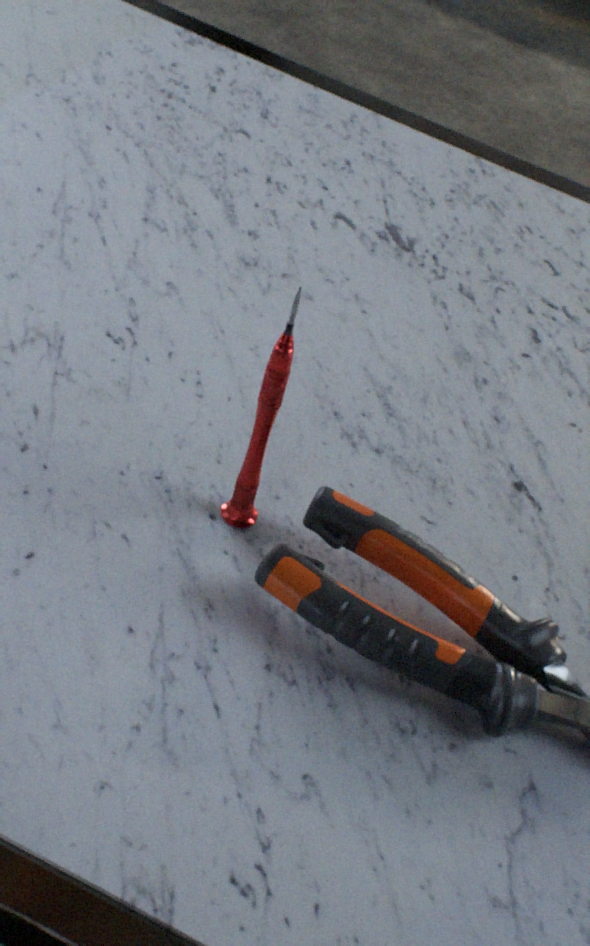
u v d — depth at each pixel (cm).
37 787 57.9
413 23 241.8
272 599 66.6
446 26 243.2
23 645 62.3
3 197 82.4
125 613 64.5
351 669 64.8
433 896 58.2
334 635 63.8
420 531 71.3
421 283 84.7
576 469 76.5
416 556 66.6
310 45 231.0
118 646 63.2
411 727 63.4
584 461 77.1
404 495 72.8
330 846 58.7
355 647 63.6
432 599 66.8
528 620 68.8
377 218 88.1
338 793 60.4
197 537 68.3
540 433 77.9
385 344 80.4
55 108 89.2
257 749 61.1
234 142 90.5
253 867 57.4
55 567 65.5
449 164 93.5
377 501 72.1
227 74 95.5
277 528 69.6
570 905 59.1
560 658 65.1
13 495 67.8
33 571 65.1
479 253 87.7
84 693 61.3
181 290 80.1
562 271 88.1
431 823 60.4
